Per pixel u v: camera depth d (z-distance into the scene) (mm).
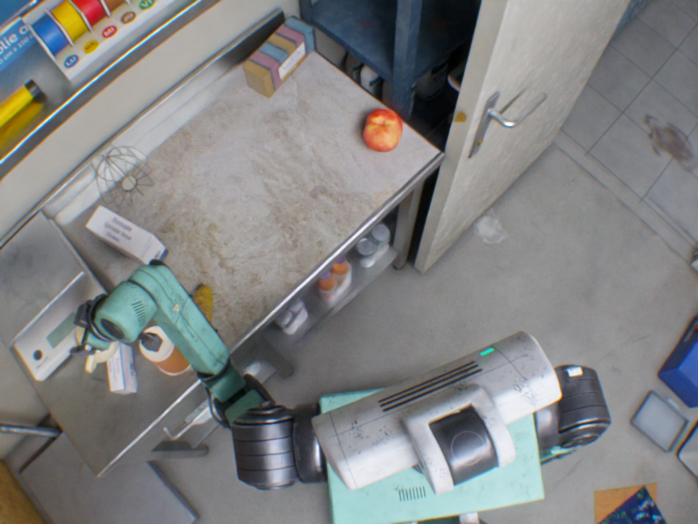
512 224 2074
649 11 2451
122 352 1024
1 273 1059
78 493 1692
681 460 1699
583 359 1891
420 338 1939
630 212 2078
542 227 2066
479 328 1944
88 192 1211
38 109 698
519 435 612
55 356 1037
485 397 433
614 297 1963
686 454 1660
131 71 1098
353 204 1176
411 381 498
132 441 1021
